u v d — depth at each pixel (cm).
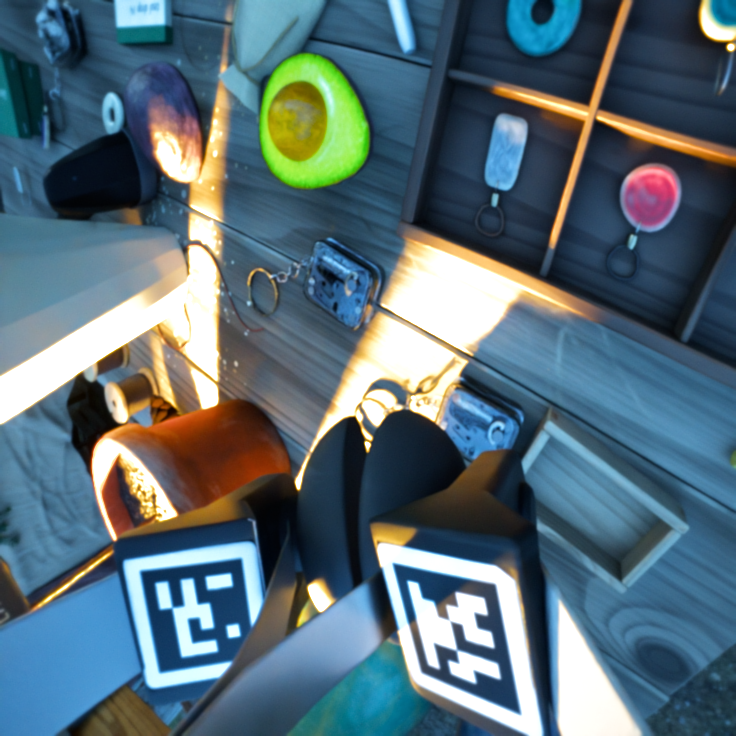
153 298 33.7
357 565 9.4
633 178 17.9
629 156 18.1
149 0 29.5
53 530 141.4
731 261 17.1
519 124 19.8
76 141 41.4
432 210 24.0
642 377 21.1
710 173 16.6
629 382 21.5
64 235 26.6
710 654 23.1
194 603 5.0
